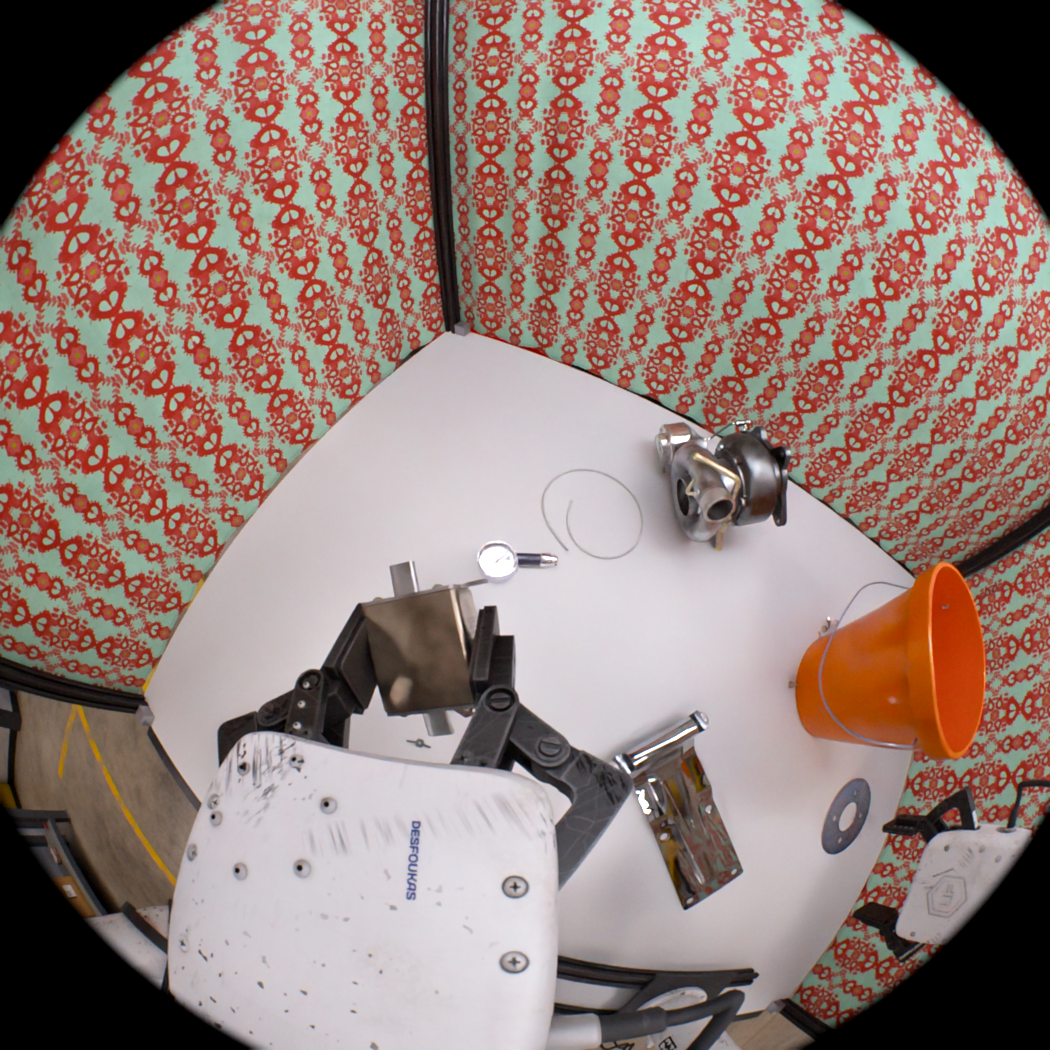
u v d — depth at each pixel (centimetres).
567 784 7.5
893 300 23.0
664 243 39.7
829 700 30.8
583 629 44.6
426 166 39.1
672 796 32.4
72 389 12.3
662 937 20.3
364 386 62.9
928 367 24.4
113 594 24.7
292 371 45.0
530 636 43.8
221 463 39.4
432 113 29.2
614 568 49.0
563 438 60.2
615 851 29.4
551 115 27.8
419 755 35.2
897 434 36.3
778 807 30.2
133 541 27.6
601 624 45.0
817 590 48.0
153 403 24.4
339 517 50.5
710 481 38.9
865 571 50.1
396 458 56.4
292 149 19.8
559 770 8.0
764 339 42.7
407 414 61.5
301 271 35.6
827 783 30.6
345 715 10.4
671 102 19.4
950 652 20.8
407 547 48.9
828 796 29.3
